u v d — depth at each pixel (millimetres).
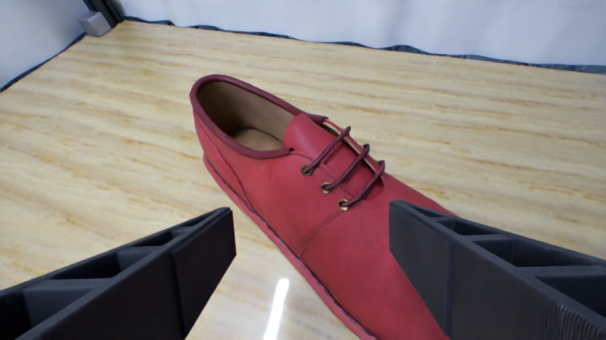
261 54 359
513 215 200
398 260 86
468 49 319
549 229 191
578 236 187
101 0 419
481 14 285
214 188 235
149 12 434
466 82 293
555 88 277
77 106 321
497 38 299
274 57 352
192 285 64
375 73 315
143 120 297
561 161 224
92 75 360
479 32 301
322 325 167
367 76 313
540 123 250
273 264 191
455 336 54
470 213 203
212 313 176
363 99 289
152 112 304
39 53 385
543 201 204
